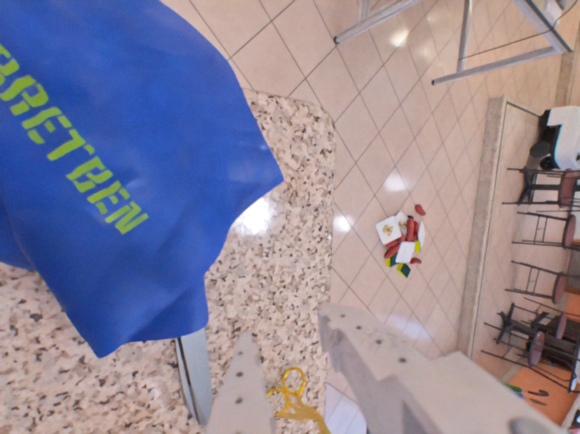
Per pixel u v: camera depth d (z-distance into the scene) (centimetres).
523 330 343.5
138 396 18.6
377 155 193.3
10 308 14.3
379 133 191.3
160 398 19.5
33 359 15.1
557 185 307.8
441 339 295.2
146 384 18.8
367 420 8.2
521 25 293.1
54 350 15.6
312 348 27.4
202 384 20.6
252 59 132.2
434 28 208.8
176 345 19.2
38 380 15.4
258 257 22.3
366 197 193.3
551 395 359.1
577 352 282.1
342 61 163.4
